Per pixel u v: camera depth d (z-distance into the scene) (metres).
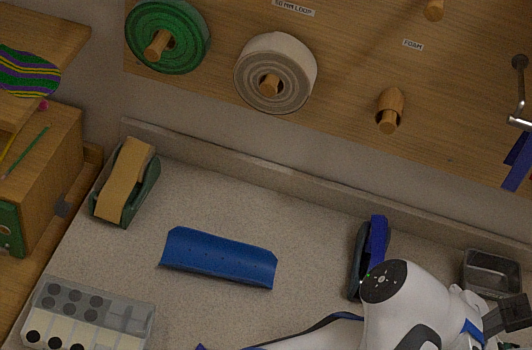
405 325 0.780
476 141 1.063
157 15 1.011
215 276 1.135
